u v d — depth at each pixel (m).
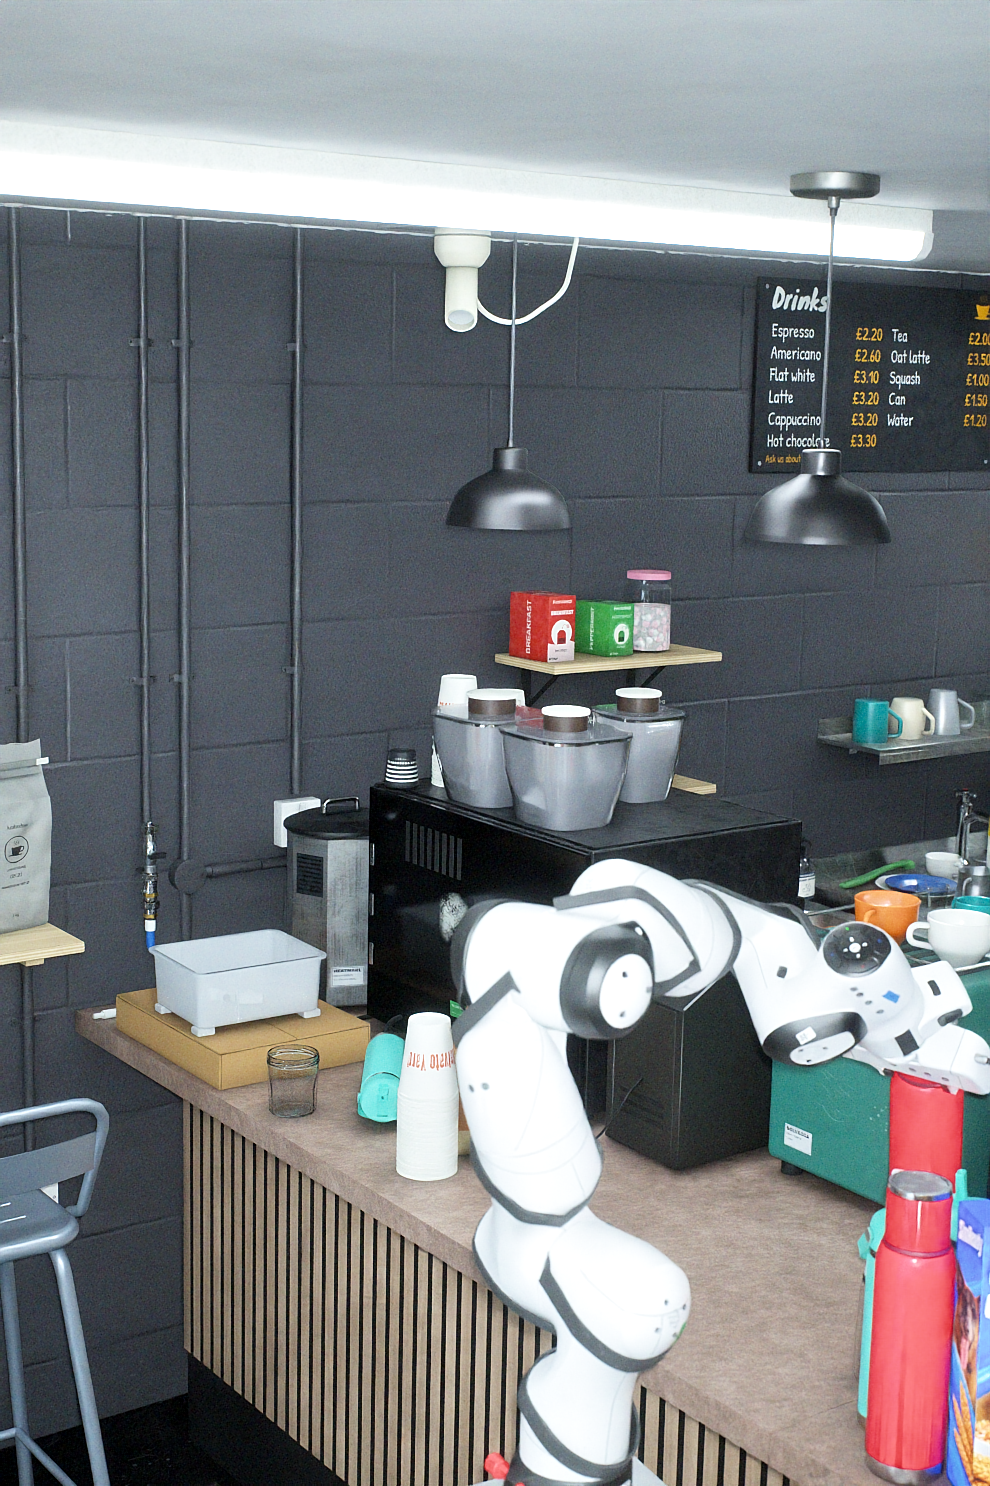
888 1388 2.179
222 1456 3.909
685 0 1.467
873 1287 2.271
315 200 2.525
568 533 4.249
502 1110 1.907
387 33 1.638
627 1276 1.957
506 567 4.168
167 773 3.783
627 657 4.168
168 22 1.611
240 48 1.732
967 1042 2.282
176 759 3.789
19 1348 3.465
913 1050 2.266
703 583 4.490
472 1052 1.915
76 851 3.698
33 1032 3.681
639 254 4.249
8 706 3.579
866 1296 2.287
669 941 2.002
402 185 2.593
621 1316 1.943
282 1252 3.630
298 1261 3.589
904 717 4.751
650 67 1.784
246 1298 3.755
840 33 1.590
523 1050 1.903
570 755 3.211
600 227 2.793
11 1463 3.804
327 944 3.730
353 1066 3.473
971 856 5.133
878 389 4.700
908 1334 2.160
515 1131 1.913
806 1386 2.402
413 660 4.068
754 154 2.444
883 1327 2.177
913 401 4.773
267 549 3.836
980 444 4.930
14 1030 3.679
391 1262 3.334
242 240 3.710
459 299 3.169
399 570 4.016
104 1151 3.824
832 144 2.325
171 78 1.920
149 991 3.650
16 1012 3.676
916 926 2.848
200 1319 3.917
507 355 4.091
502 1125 1.913
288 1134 3.156
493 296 4.050
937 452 4.846
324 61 1.793
